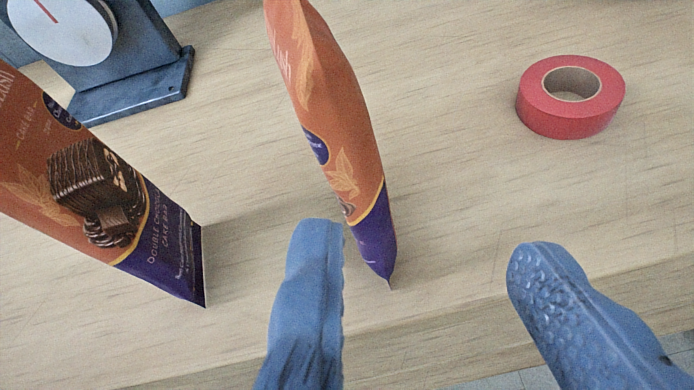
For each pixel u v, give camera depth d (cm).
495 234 24.6
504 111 30.7
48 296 30.0
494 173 27.4
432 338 55.0
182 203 32.8
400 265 24.9
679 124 26.3
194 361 24.1
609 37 33.1
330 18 45.8
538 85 28.2
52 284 30.7
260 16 50.3
